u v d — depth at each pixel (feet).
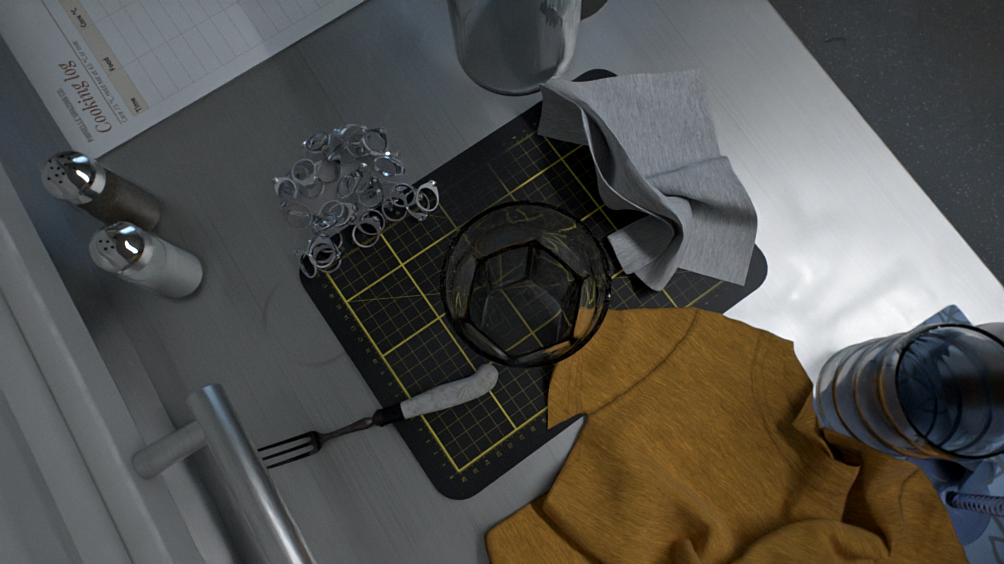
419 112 1.674
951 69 4.983
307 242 1.598
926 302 1.571
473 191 1.618
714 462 1.476
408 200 1.613
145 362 1.533
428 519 1.459
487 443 1.486
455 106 1.678
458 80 1.694
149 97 1.671
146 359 1.534
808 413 1.468
